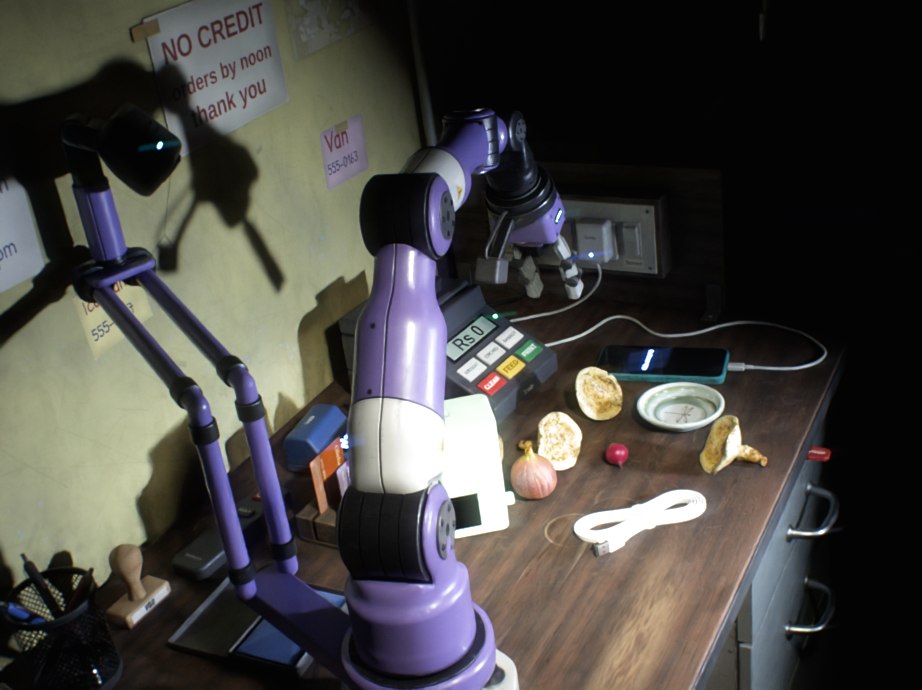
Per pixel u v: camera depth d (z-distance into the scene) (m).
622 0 2.263
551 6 2.015
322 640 0.951
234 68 1.300
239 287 1.355
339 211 1.518
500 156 1.119
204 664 1.078
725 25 2.584
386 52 1.574
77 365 1.146
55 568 1.073
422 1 1.640
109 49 1.136
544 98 2.031
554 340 1.560
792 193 1.784
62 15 1.079
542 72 2.012
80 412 1.157
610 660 1.017
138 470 1.240
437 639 0.867
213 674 1.065
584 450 1.316
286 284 1.435
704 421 1.293
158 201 1.221
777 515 1.191
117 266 1.091
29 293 1.083
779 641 1.408
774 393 1.371
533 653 1.037
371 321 0.856
